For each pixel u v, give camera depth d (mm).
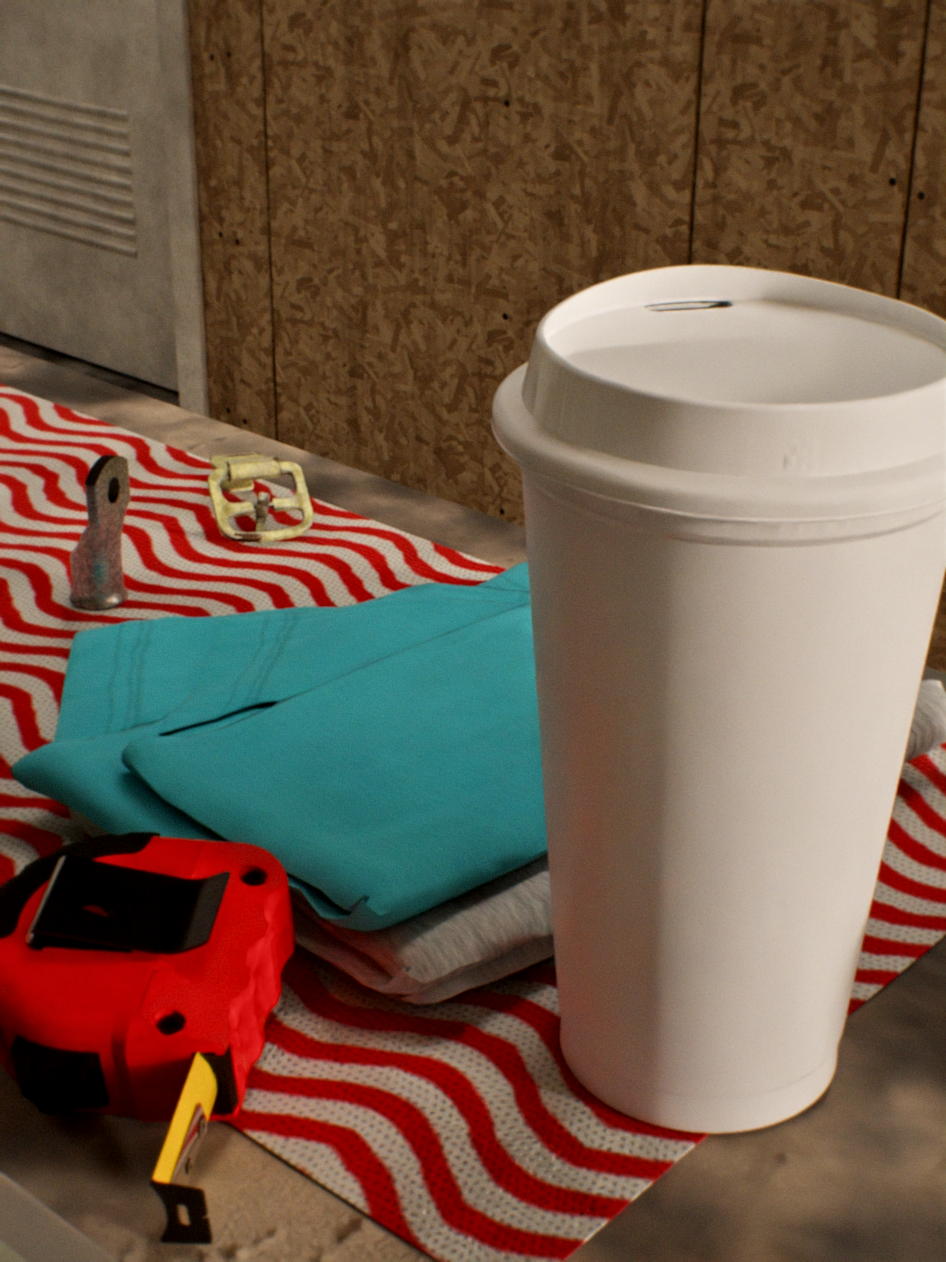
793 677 350
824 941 388
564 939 407
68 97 3481
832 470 331
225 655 582
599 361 362
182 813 480
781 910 378
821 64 2346
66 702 569
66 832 510
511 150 2711
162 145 3352
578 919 397
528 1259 374
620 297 391
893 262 2368
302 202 3024
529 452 348
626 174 2593
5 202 3701
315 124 2951
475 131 2744
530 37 2626
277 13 2929
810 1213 387
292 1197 390
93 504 611
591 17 2549
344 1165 397
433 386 2962
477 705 522
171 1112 403
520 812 467
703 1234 381
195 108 3120
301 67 2932
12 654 603
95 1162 398
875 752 370
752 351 368
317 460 758
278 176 3042
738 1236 381
